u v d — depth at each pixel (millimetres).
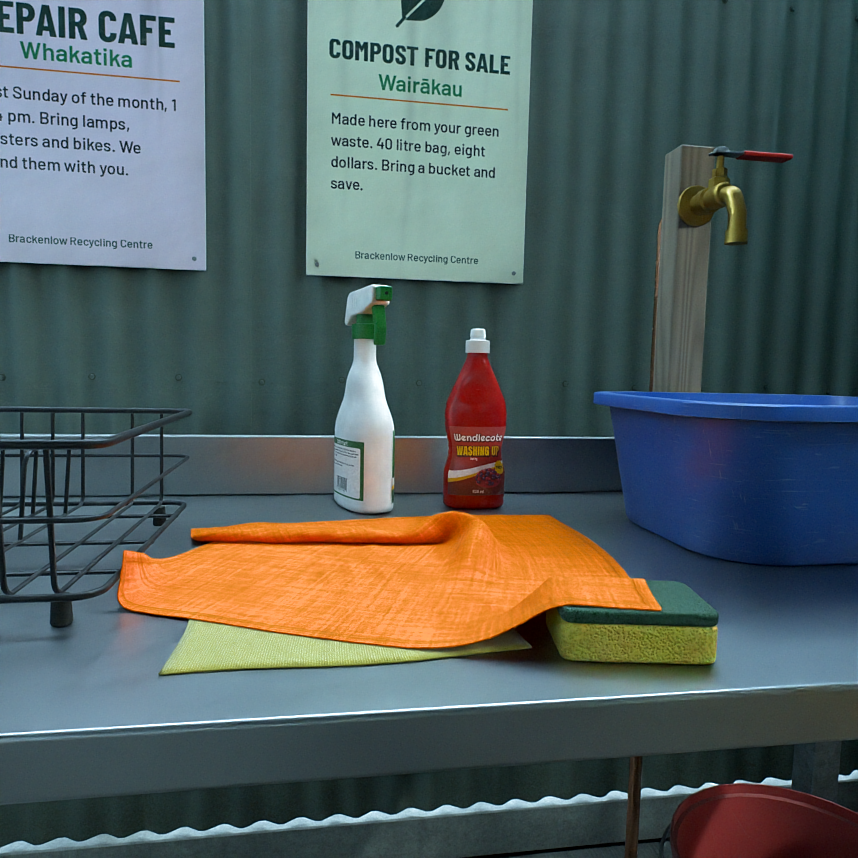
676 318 912
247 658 394
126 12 1154
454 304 1317
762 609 499
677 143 1357
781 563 608
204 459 879
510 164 1284
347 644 417
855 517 607
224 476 885
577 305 1352
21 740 311
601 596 420
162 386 1234
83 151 1164
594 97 1308
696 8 1334
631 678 382
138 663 387
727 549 621
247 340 1250
